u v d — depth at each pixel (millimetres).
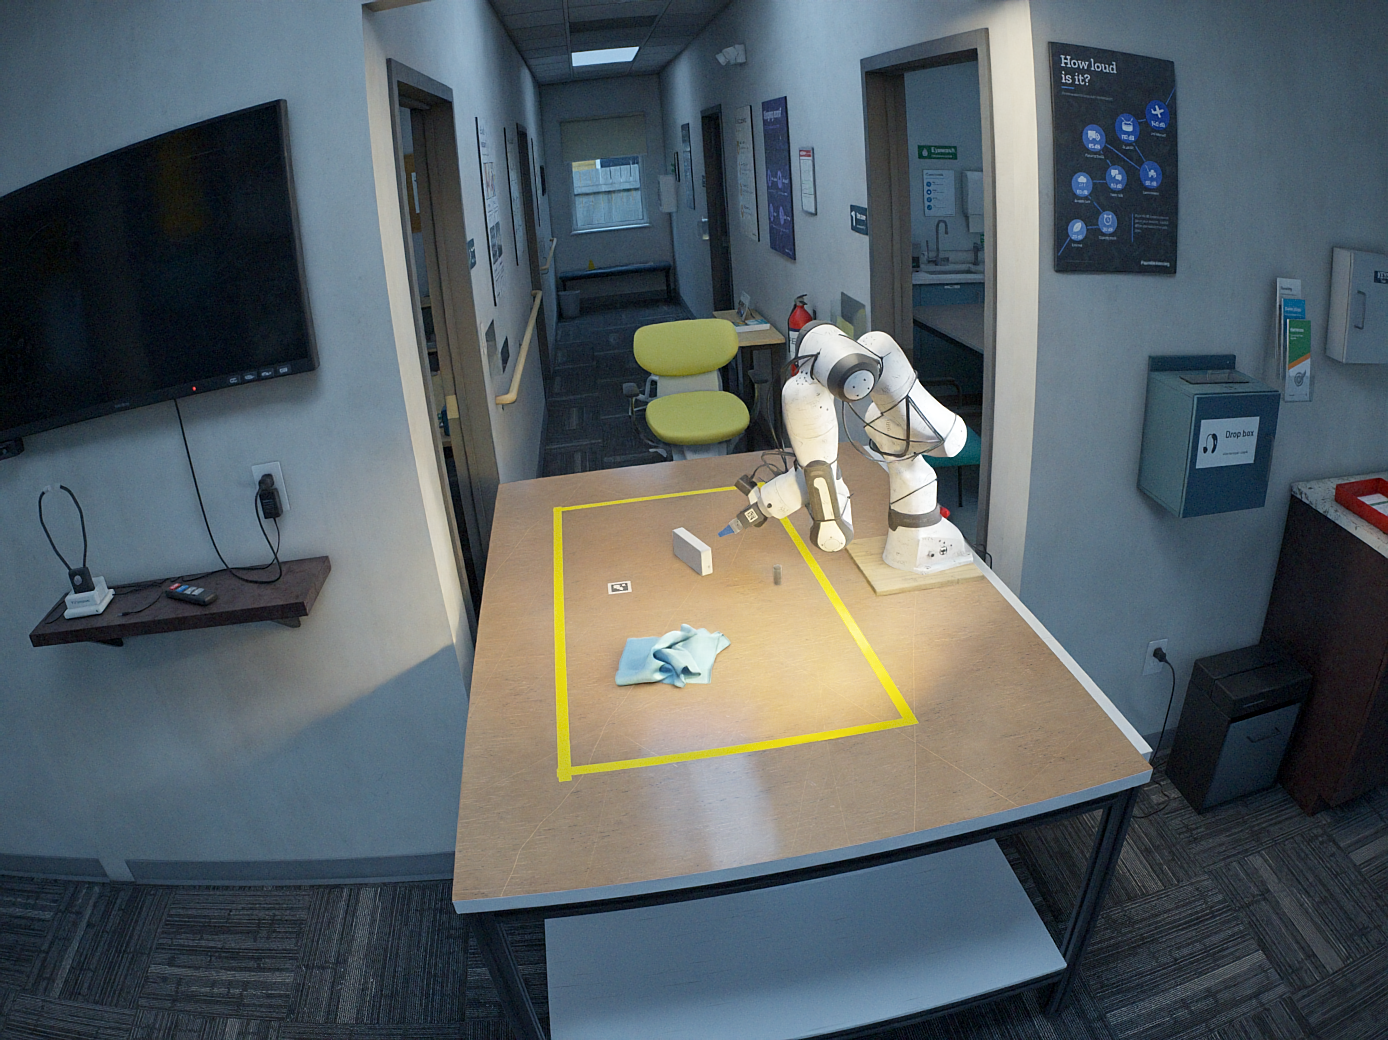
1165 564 2241
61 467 1680
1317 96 1701
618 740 1624
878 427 2033
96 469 1701
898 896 1907
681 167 8260
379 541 1896
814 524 1983
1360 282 1854
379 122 1600
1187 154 1752
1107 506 2131
